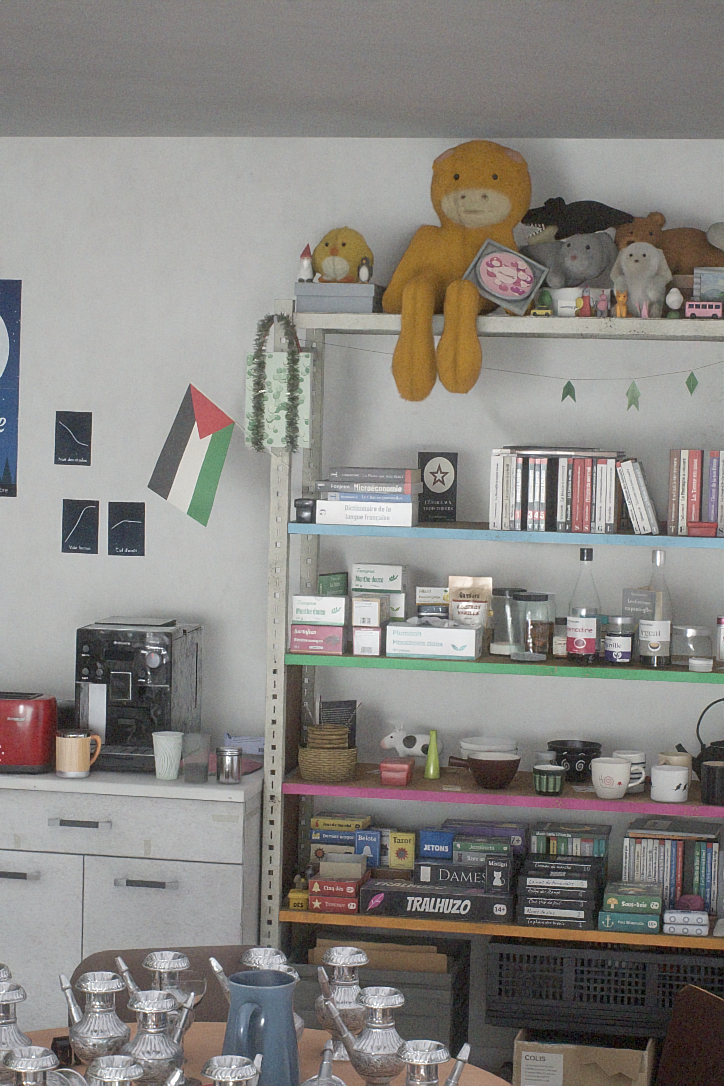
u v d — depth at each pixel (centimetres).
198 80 523.2
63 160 642.5
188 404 577.6
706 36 444.3
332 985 378.5
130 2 422.7
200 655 615.3
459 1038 594.4
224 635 641.3
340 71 503.7
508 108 558.4
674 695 619.5
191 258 637.4
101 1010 356.3
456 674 630.0
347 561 633.8
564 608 623.6
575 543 622.2
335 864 585.7
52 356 646.1
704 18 424.2
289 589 637.2
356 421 631.3
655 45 456.9
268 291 633.9
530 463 567.3
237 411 637.3
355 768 606.2
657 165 612.9
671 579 618.0
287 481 575.3
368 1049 350.2
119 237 640.8
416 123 592.6
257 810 578.2
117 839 570.8
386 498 573.6
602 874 593.9
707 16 421.9
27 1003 577.4
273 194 632.2
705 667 560.9
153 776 579.8
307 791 578.8
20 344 647.6
